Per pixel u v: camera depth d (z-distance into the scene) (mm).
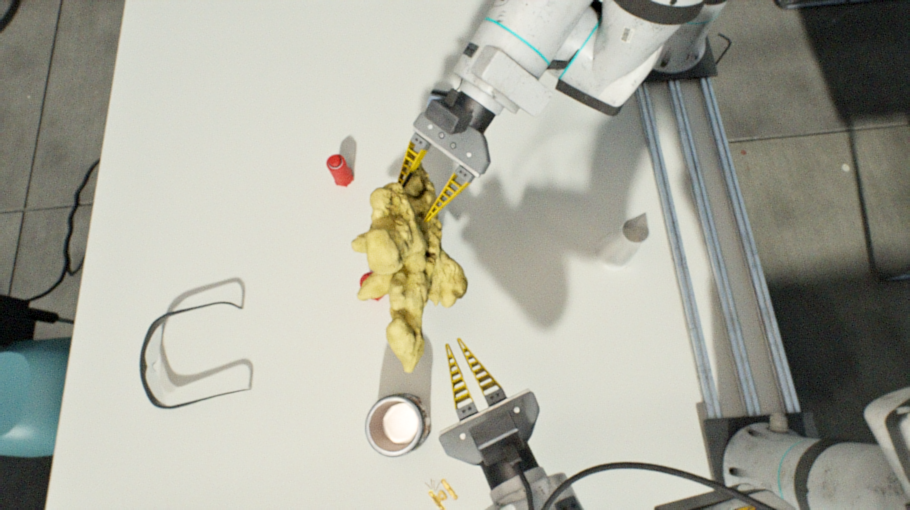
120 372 886
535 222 956
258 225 966
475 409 540
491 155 1001
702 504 418
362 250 721
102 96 2020
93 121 1985
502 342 889
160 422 859
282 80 1065
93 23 2132
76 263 1806
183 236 962
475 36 594
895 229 1783
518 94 575
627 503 807
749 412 826
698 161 966
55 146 1954
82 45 2099
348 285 926
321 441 845
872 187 1833
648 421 844
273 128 1030
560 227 952
